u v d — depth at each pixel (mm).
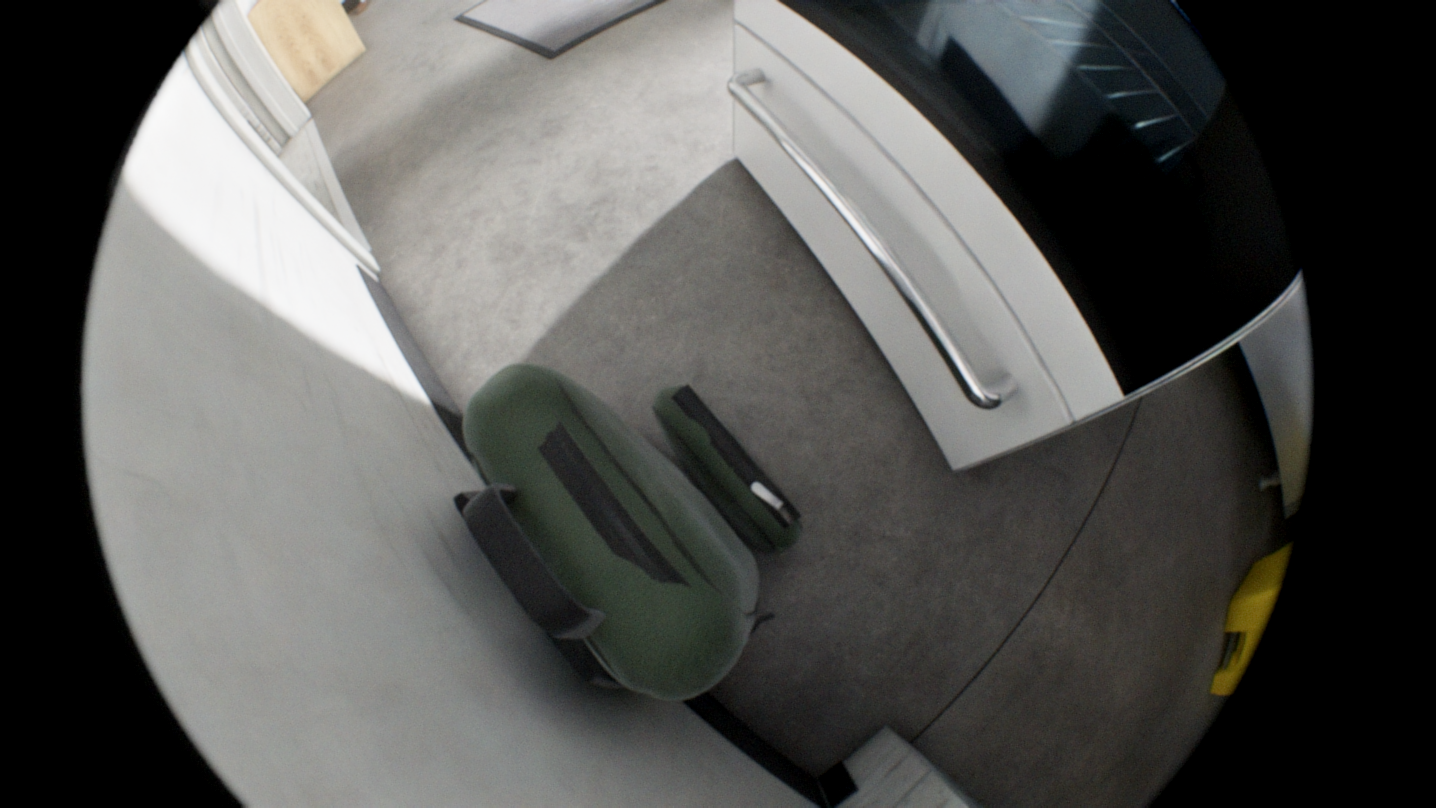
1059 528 597
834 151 517
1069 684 514
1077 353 316
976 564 595
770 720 553
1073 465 622
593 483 269
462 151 842
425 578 273
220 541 115
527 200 790
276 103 824
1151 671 480
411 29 1073
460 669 223
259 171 388
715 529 382
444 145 854
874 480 639
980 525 611
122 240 77
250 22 525
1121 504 594
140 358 96
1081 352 310
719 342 701
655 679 236
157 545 70
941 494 627
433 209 803
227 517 128
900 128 390
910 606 587
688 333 706
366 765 103
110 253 61
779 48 474
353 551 218
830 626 588
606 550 256
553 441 277
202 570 93
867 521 624
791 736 543
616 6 971
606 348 706
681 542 268
